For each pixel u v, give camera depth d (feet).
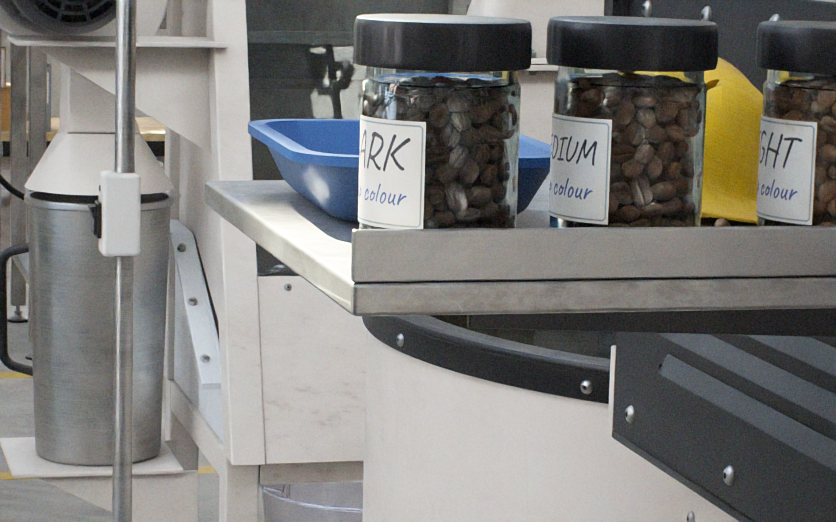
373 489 5.941
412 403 5.635
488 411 5.362
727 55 3.988
